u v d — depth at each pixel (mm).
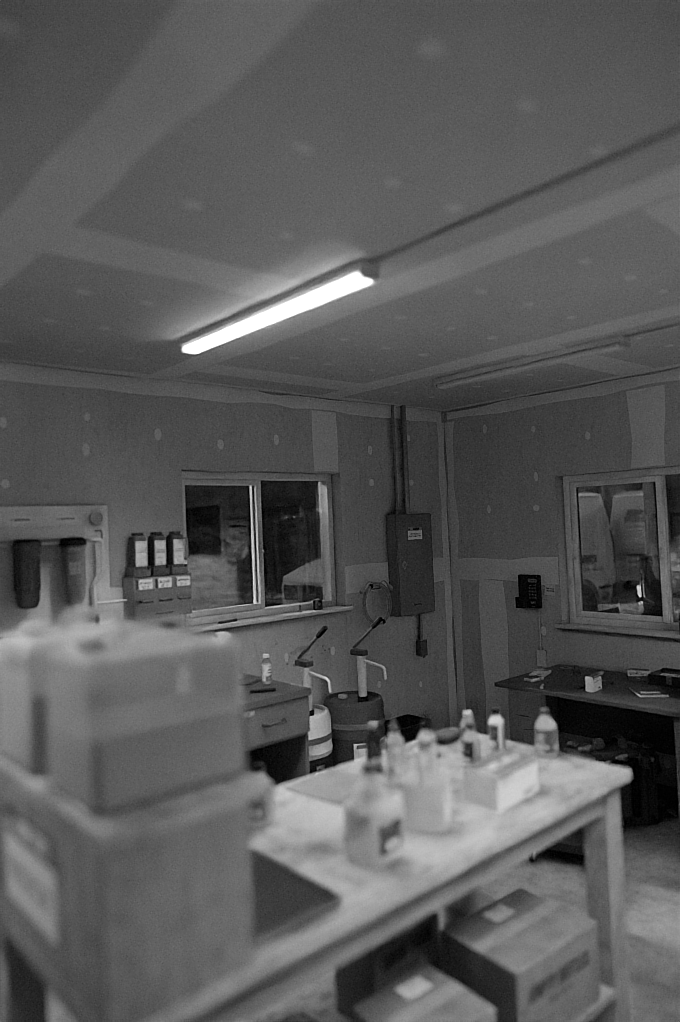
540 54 1348
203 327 3055
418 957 2315
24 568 3380
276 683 3955
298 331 3177
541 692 4186
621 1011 2338
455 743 2753
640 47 1340
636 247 2343
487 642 5357
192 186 1806
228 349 3441
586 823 2276
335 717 4441
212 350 3448
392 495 5229
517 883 3472
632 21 1268
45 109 1457
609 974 2339
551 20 1257
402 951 2260
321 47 1303
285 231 2103
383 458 5187
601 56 1361
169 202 1888
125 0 1169
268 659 4442
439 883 1759
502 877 3536
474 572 5441
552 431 4931
